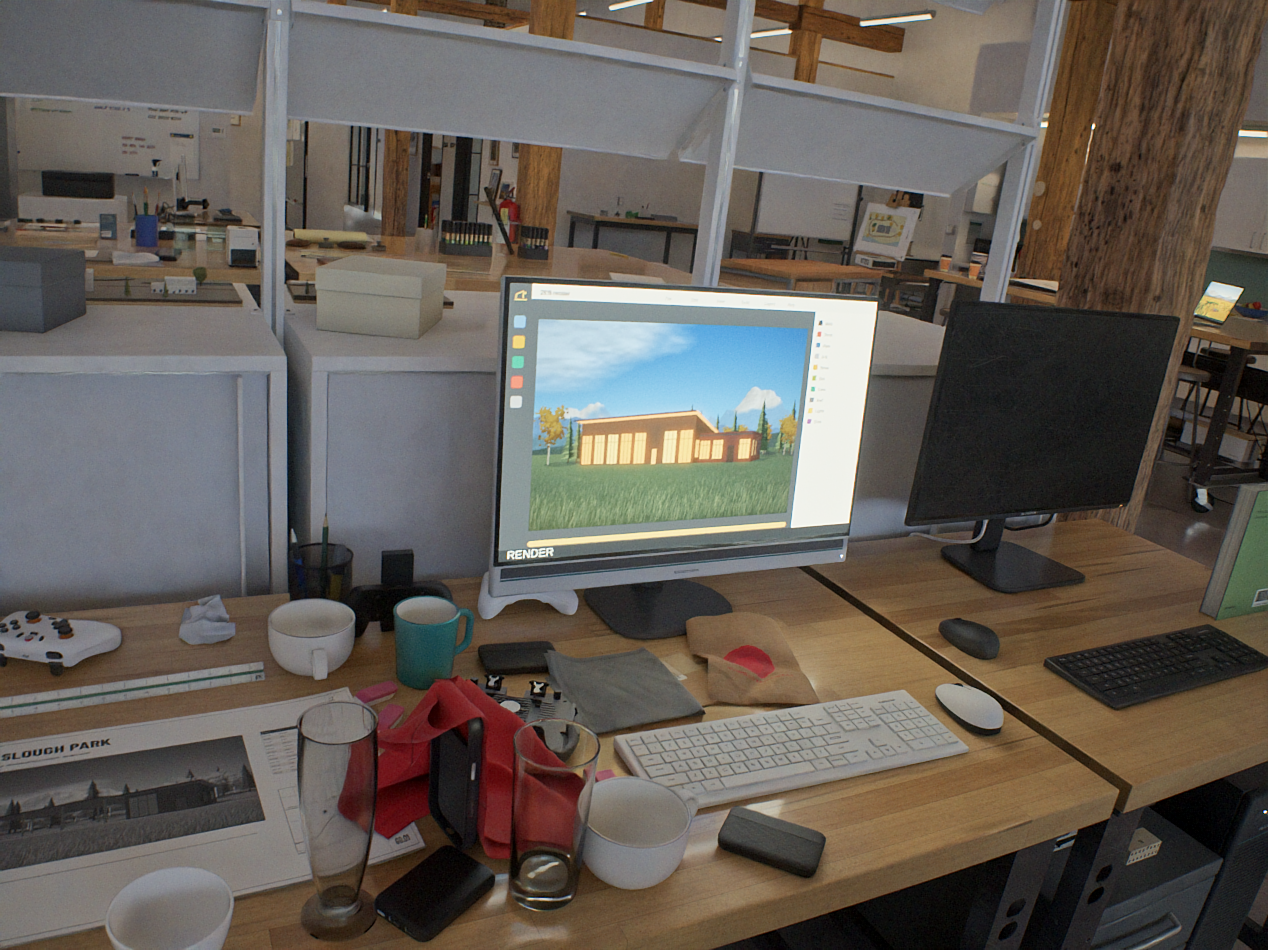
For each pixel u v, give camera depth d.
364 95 1.662
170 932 0.743
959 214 10.144
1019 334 1.558
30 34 1.367
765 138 2.010
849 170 2.195
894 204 9.044
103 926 0.750
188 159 9.003
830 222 9.893
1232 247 7.775
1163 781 1.148
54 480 1.241
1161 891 1.449
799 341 1.366
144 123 8.728
